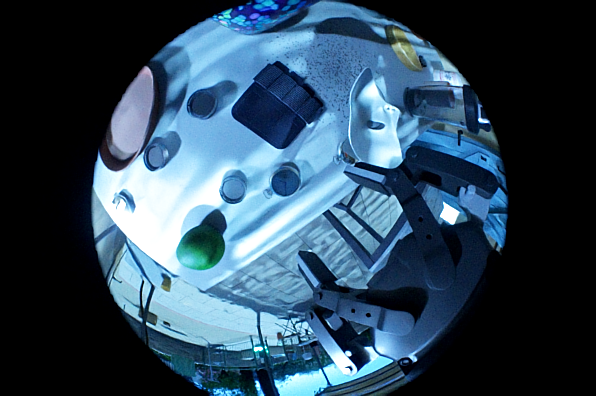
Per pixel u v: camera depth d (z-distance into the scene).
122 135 0.076
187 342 2.717
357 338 0.059
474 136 0.347
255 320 2.282
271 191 0.207
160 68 0.062
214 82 0.114
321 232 1.522
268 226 0.242
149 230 0.163
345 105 0.181
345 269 2.150
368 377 1.541
